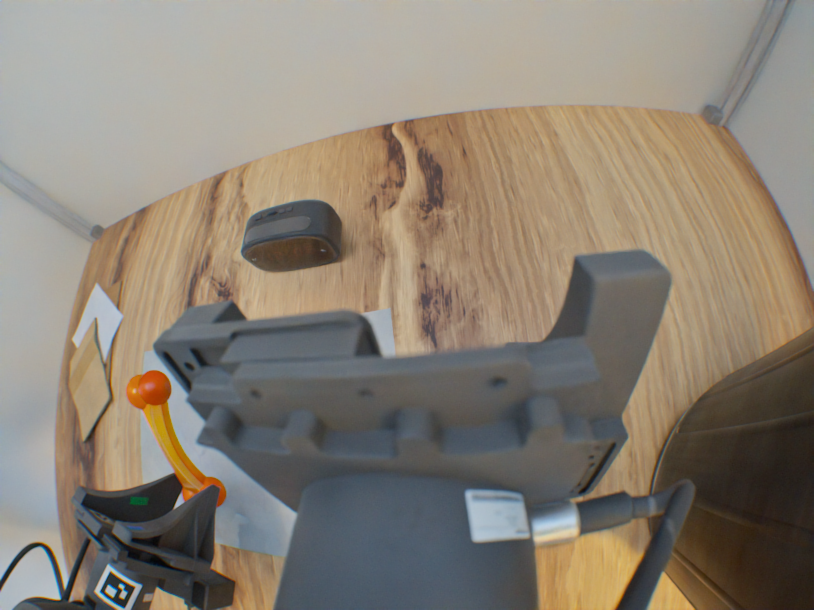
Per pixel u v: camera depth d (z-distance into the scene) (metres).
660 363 0.259
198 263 0.424
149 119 0.347
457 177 0.383
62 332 0.461
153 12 0.200
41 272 0.410
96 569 0.106
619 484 0.229
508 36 0.305
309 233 0.306
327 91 0.380
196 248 0.438
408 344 0.320
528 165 0.371
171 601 0.240
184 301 0.404
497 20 0.285
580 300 0.061
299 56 0.320
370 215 0.386
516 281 0.321
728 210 0.292
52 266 0.441
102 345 0.416
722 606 0.063
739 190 0.297
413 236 0.363
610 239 0.316
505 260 0.332
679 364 0.253
